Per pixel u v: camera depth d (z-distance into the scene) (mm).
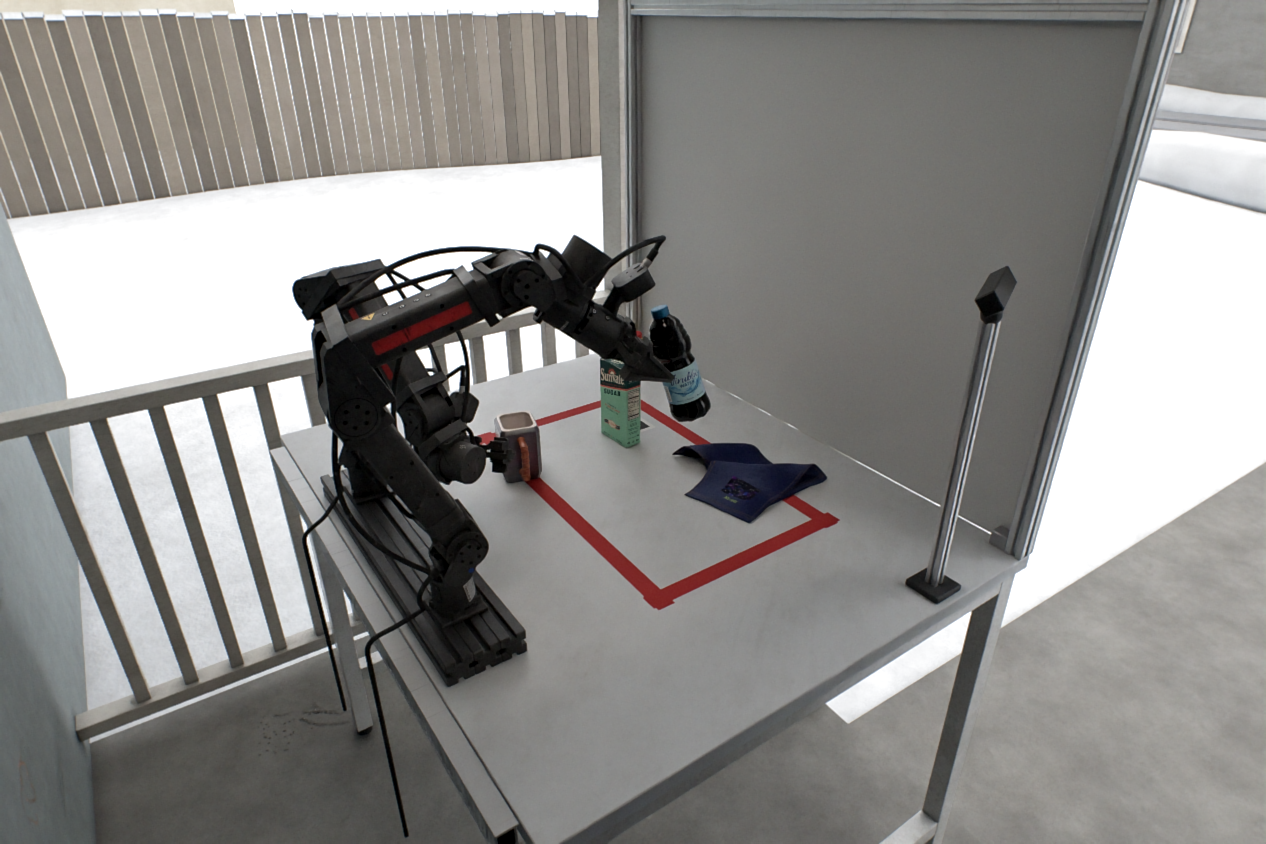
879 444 1536
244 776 1972
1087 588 2871
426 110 9165
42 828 1468
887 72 1302
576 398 1854
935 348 1371
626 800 916
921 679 2482
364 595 1239
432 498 1030
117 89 7533
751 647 1134
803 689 1065
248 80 8087
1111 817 2061
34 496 2339
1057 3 1036
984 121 1190
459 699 1049
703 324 1893
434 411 1231
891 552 1332
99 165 7682
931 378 1394
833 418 1620
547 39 9624
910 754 2234
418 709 1056
